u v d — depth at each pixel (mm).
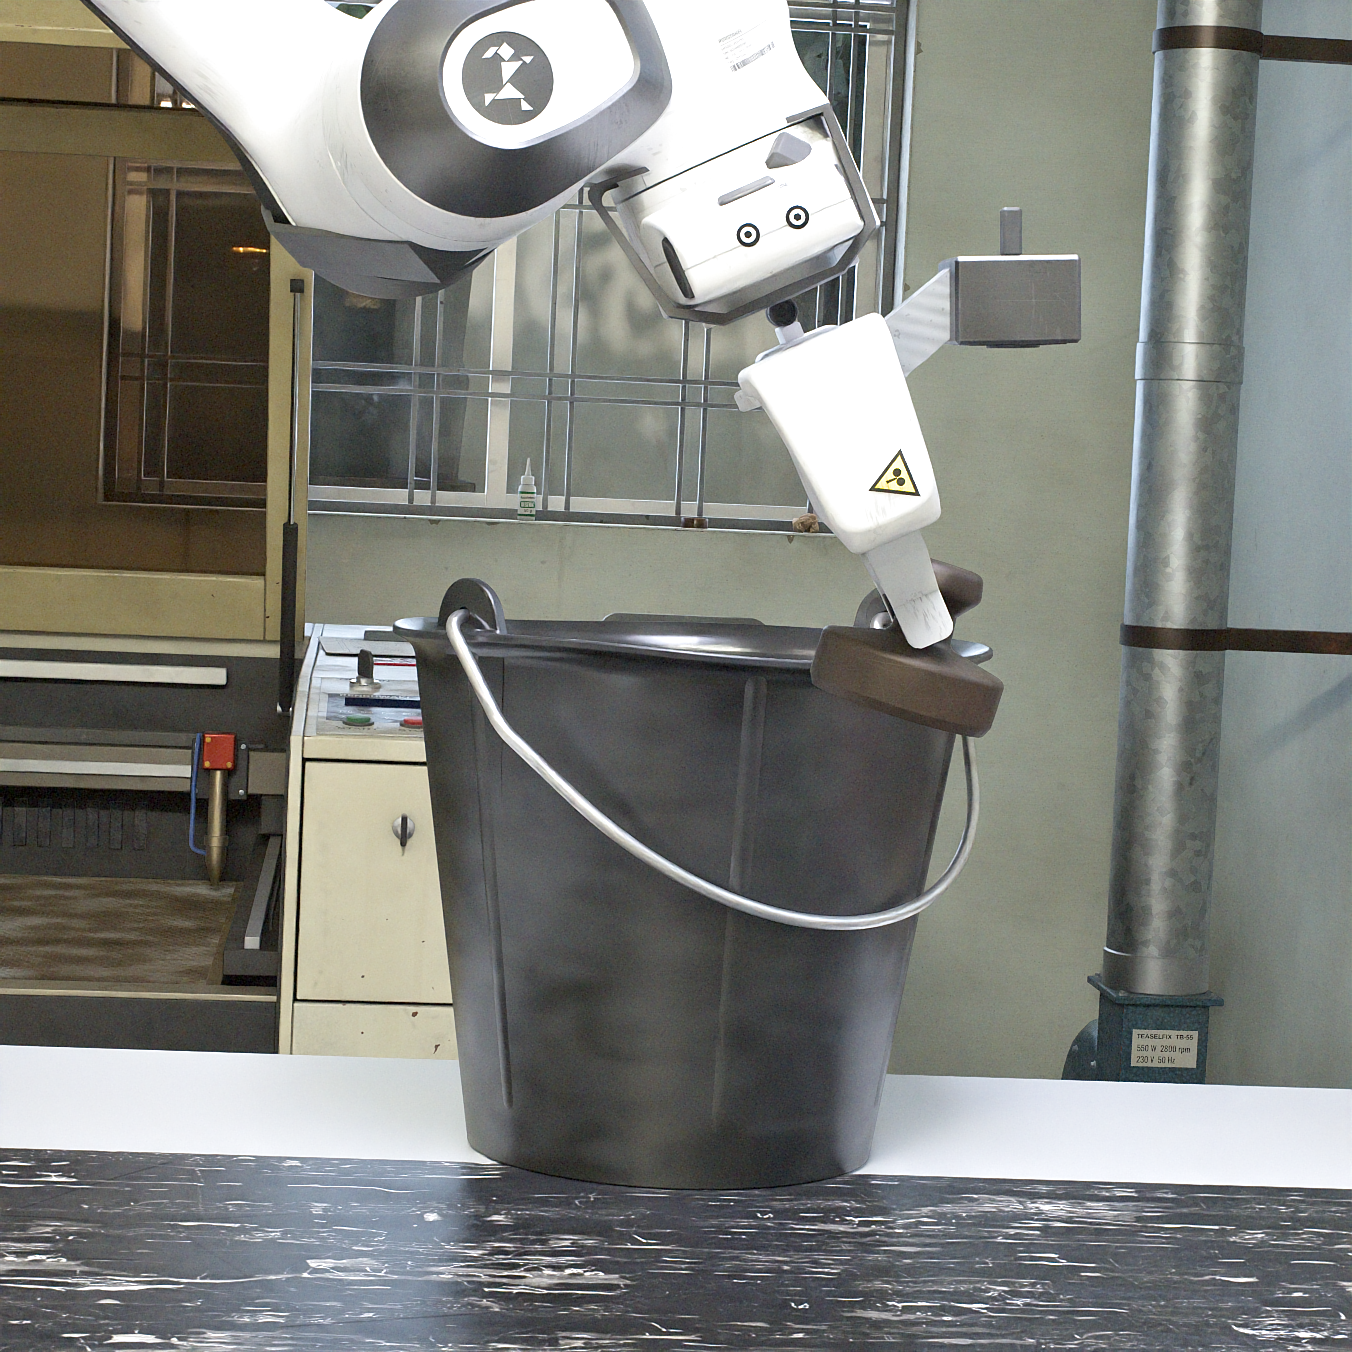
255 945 3114
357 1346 1252
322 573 5545
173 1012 3048
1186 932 4285
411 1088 1767
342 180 1139
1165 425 4243
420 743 3030
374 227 1150
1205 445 4235
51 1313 1279
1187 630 4246
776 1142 1554
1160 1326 1336
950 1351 1283
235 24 1187
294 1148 1603
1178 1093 1854
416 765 3035
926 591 1161
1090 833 5711
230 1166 1553
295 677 4028
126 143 3547
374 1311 1304
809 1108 1561
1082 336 5645
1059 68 5606
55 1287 1318
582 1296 1342
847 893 1543
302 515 3884
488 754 1541
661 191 1144
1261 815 5031
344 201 1150
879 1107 1774
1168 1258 1454
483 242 1140
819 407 1092
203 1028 3052
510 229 1123
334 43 1194
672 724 1497
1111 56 5614
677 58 1130
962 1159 1649
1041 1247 1464
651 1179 1545
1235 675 5212
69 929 3574
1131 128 5626
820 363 1096
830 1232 1474
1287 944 4865
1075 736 5696
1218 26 4192
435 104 1086
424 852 3038
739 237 1094
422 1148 1616
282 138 1188
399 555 5556
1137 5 5612
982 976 5711
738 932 1519
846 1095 1578
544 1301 1331
